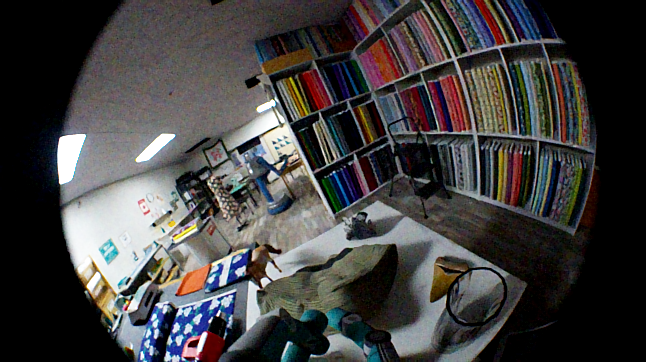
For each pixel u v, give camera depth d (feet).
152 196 9.953
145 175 9.704
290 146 24.051
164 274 6.353
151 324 0.688
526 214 2.524
